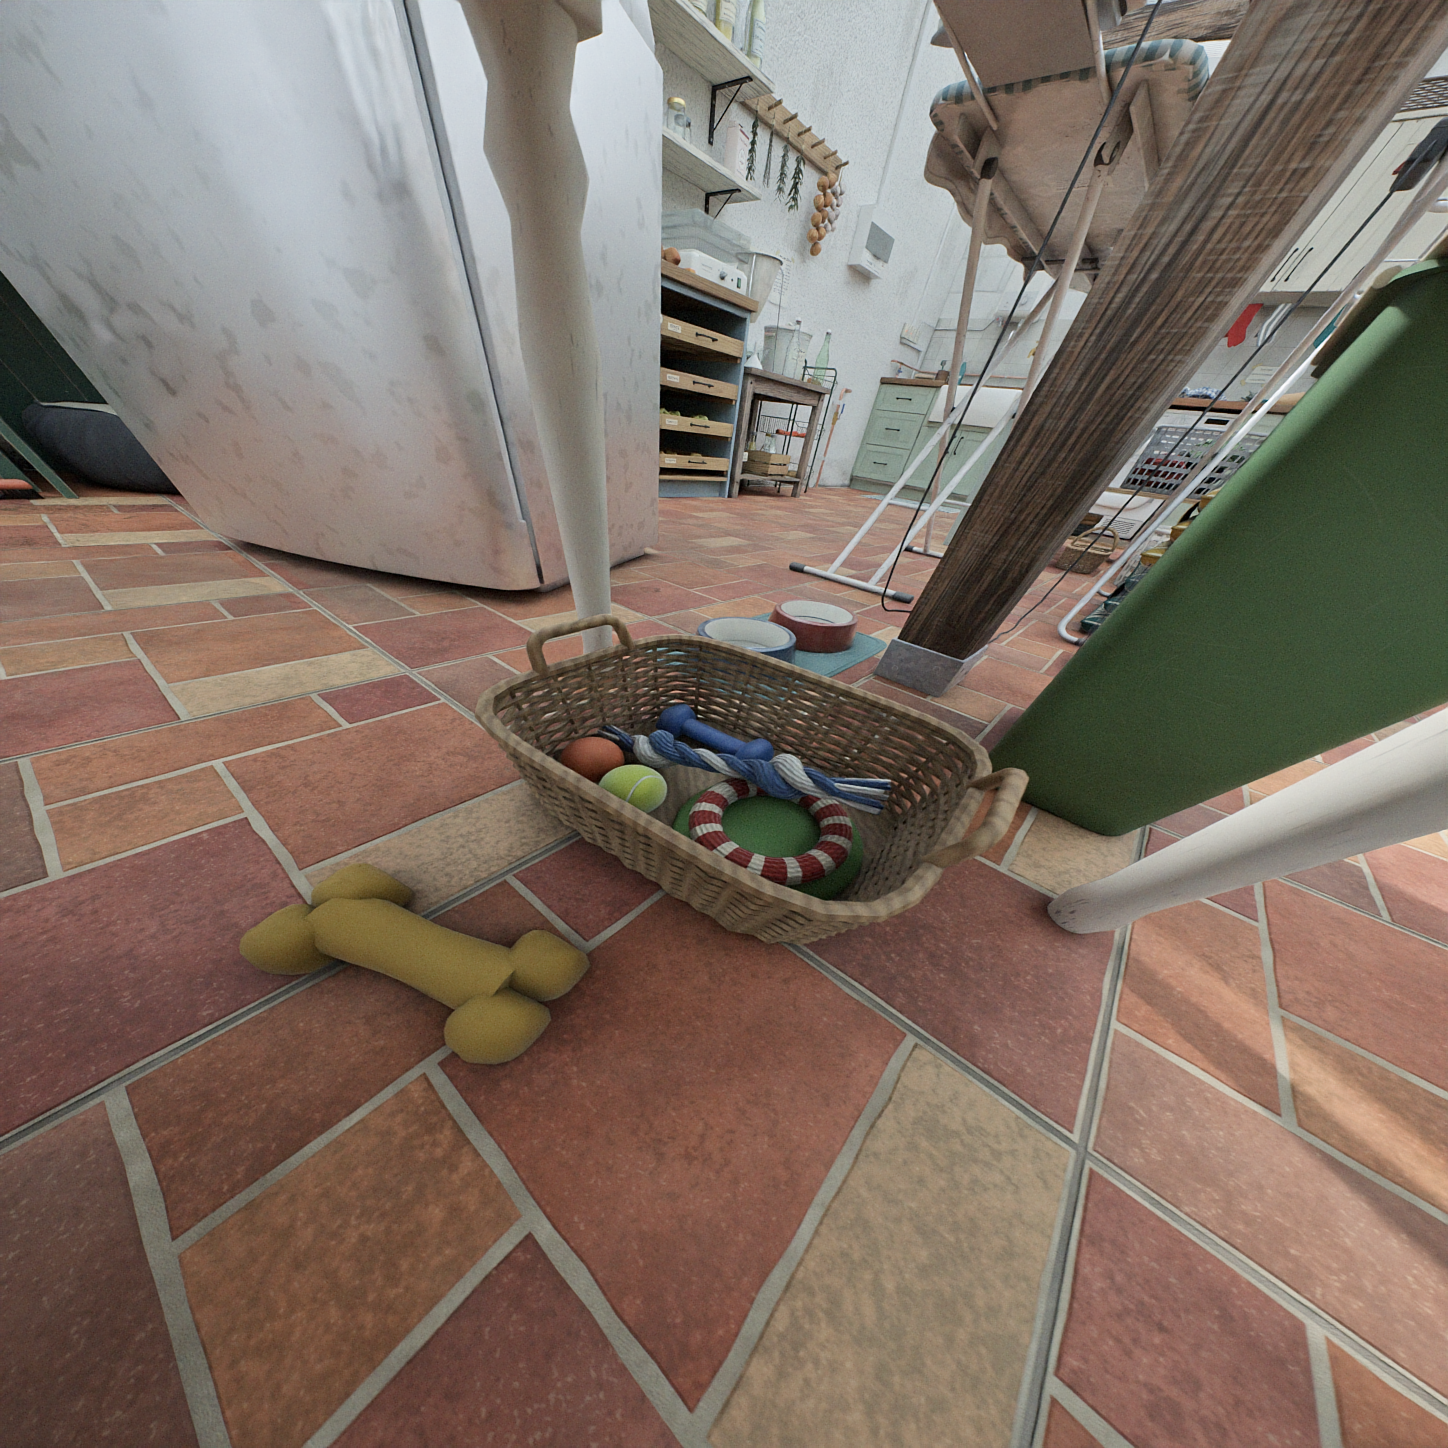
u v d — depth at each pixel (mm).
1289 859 253
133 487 1169
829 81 1936
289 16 376
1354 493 255
